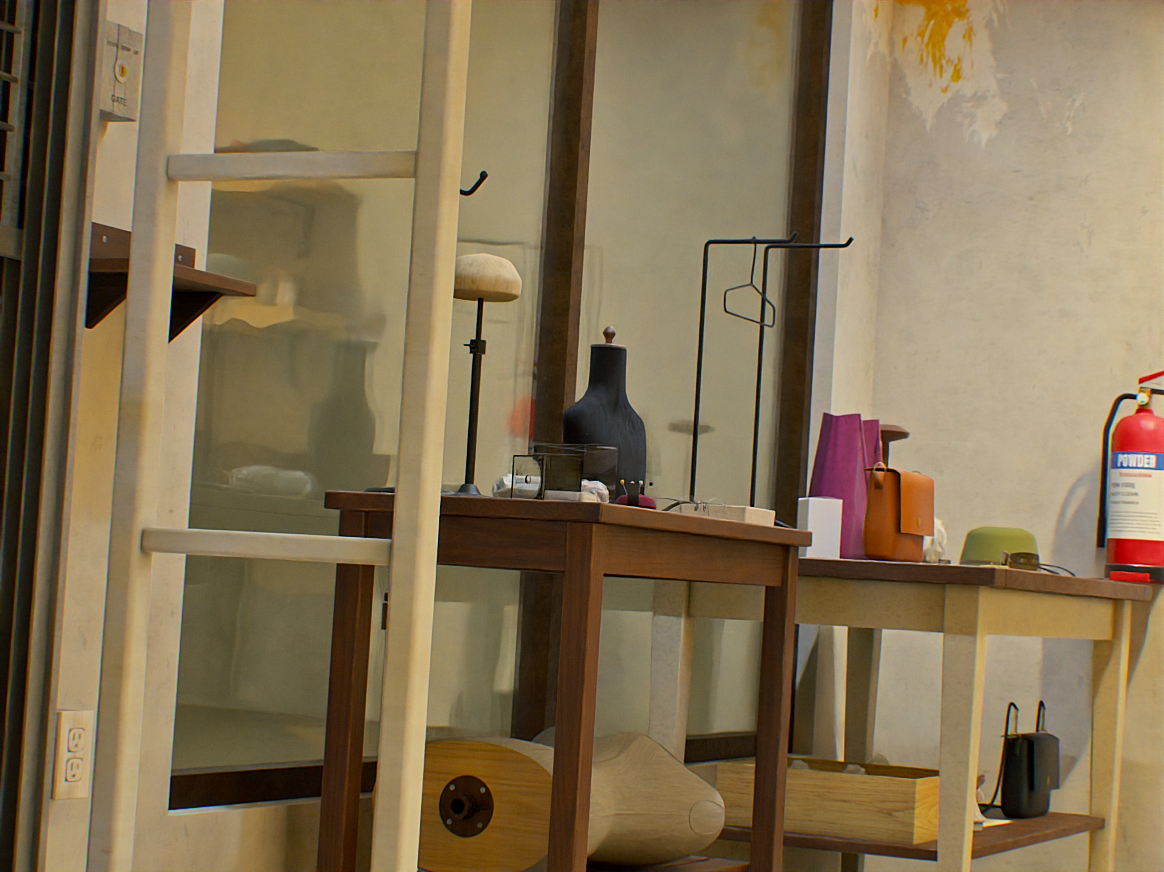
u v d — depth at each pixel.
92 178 3.132
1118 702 5.742
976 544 5.669
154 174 2.903
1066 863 6.112
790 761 5.273
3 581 3.099
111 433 3.490
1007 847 5.007
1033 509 6.214
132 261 2.906
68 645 3.416
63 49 3.133
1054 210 6.251
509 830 3.805
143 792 3.584
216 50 3.696
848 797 4.849
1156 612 6.071
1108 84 6.220
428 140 2.759
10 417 3.107
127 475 2.886
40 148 3.140
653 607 4.968
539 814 3.788
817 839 4.816
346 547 2.768
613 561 3.812
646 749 4.192
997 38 6.346
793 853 5.985
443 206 2.748
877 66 6.372
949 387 6.326
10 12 3.163
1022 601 5.051
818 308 6.166
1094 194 6.213
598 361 4.515
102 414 3.470
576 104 4.942
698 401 5.082
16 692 3.086
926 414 6.345
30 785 3.073
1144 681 6.070
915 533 4.921
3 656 3.103
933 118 6.399
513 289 4.086
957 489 6.297
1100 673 5.761
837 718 6.240
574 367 4.941
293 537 2.797
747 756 5.837
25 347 3.124
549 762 3.815
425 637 2.736
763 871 4.431
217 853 3.759
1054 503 6.194
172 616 3.636
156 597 3.599
